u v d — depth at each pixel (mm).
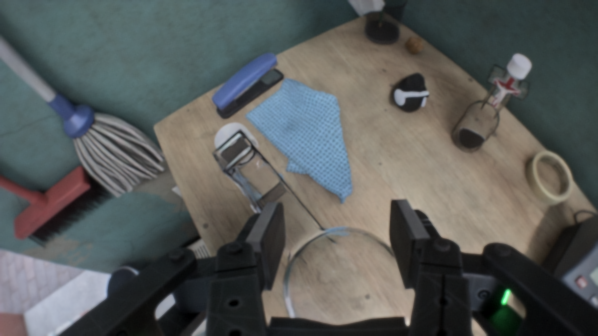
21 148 401
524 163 405
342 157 424
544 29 309
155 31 436
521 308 306
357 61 532
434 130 448
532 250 340
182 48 499
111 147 469
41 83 320
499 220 369
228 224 405
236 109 491
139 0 373
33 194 451
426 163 423
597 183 334
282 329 54
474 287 69
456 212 383
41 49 317
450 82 494
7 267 1198
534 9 305
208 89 623
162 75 517
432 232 94
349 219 395
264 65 467
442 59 523
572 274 238
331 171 422
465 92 481
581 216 349
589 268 226
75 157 512
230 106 479
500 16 367
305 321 57
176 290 77
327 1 610
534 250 340
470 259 75
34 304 1092
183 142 479
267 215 110
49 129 424
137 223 844
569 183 355
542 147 415
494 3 362
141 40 432
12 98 329
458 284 53
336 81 511
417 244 85
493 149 423
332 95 449
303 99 457
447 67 512
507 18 357
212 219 410
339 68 526
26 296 1112
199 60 546
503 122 445
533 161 382
